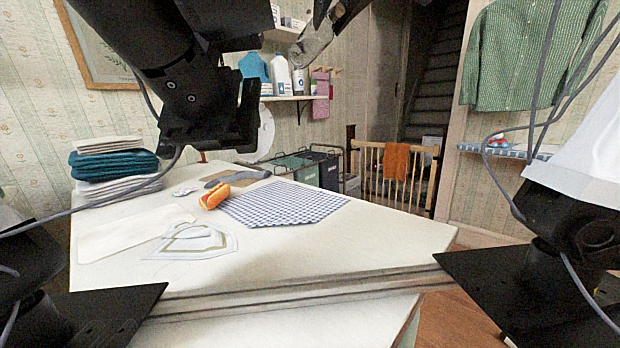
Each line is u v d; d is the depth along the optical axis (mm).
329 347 272
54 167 891
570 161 228
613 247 209
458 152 1624
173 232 528
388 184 2360
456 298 1336
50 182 891
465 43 1424
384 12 2405
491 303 265
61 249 239
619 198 204
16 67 778
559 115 244
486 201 1614
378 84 2625
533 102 228
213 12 136
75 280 411
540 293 270
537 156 1085
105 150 754
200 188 858
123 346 250
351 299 331
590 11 953
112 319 274
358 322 301
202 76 184
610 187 202
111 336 253
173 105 194
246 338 289
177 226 570
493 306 261
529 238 1505
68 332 255
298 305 326
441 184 1776
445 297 1347
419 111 3251
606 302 258
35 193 869
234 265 425
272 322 308
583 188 207
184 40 160
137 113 1044
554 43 1027
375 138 2846
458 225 1781
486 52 1202
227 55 1284
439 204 1833
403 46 2804
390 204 2353
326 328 296
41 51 810
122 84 973
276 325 304
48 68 829
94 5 122
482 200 1629
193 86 183
